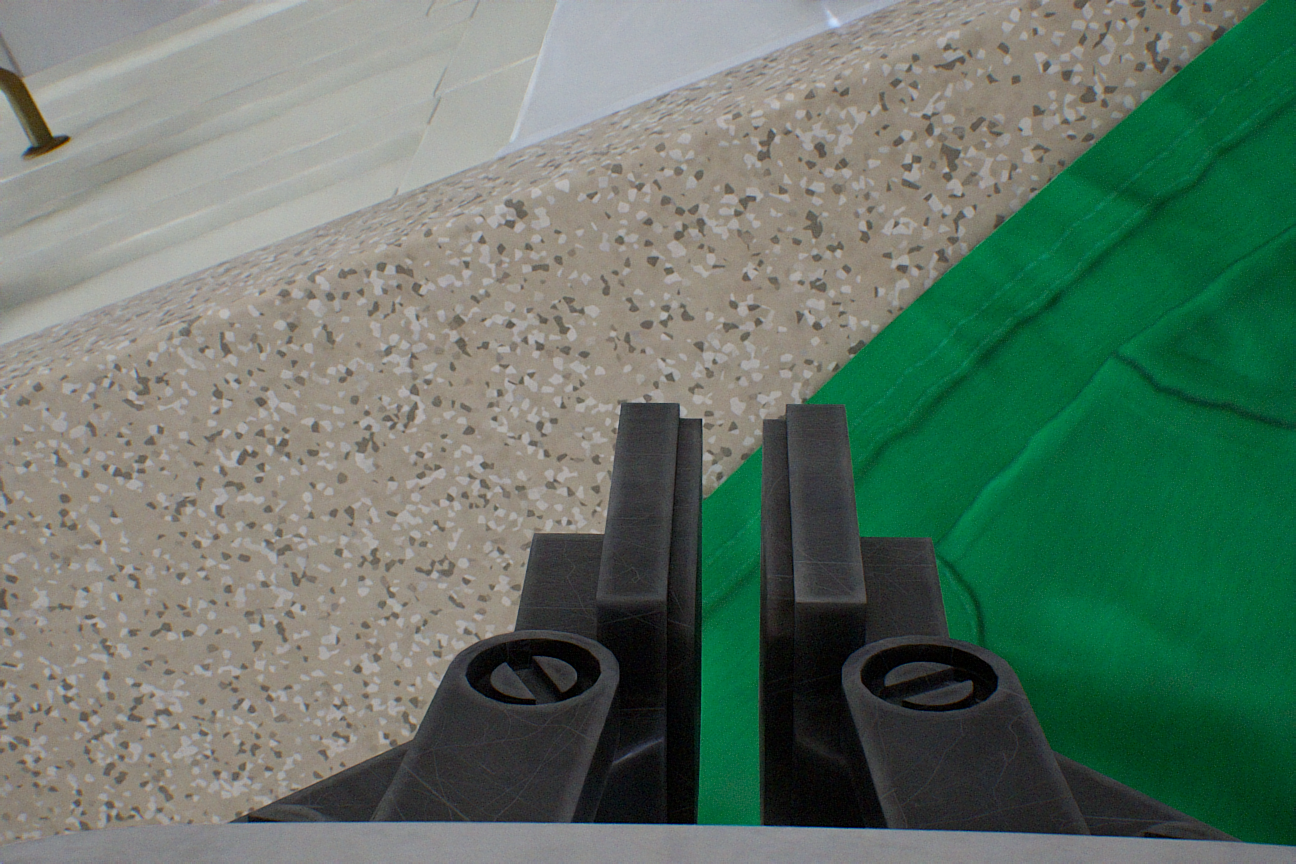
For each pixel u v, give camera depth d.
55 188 0.905
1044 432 0.442
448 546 0.463
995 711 0.151
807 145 0.426
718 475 0.454
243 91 0.920
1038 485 0.446
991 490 0.447
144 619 0.473
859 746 0.148
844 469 0.181
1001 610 0.458
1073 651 0.461
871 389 0.442
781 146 0.426
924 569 0.182
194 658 0.476
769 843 0.124
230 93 0.932
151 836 0.126
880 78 0.420
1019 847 0.124
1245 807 0.463
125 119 0.971
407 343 0.445
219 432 0.455
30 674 0.479
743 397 0.447
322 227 0.473
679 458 0.186
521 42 0.784
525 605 0.177
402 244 0.438
